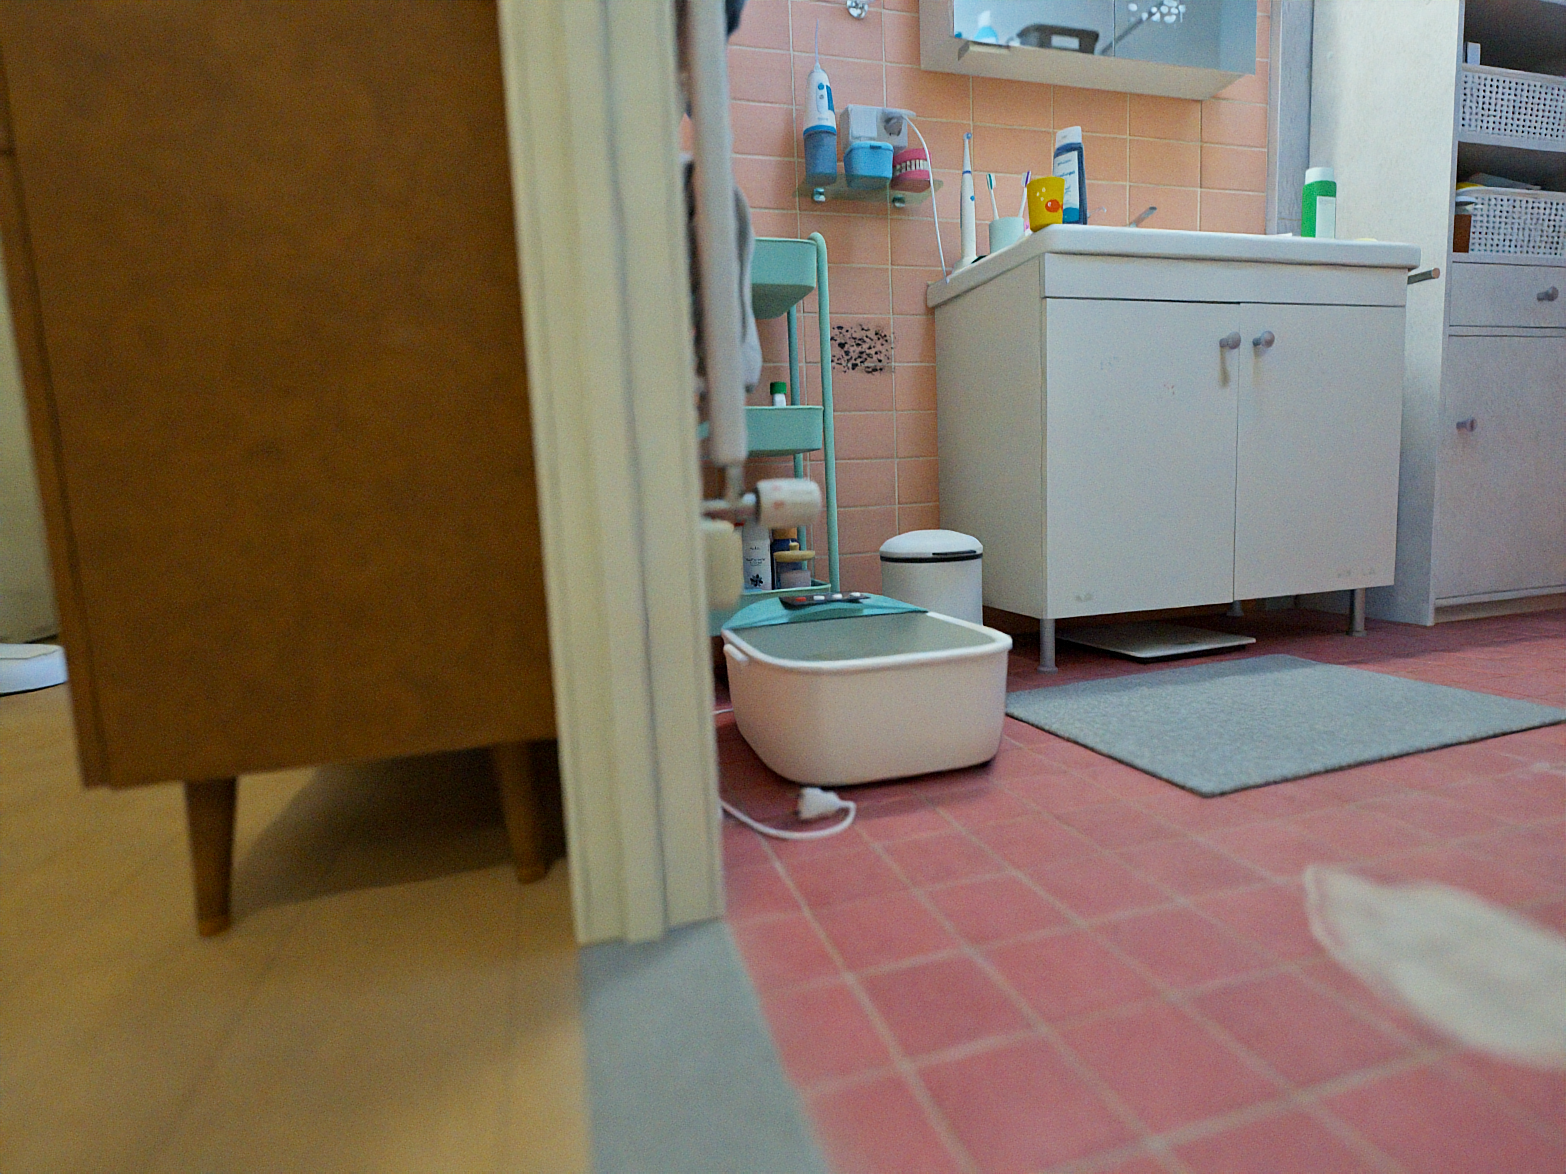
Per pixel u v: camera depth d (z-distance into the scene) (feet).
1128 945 2.093
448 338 2.252
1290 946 2.054
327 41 2.101
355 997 2.018
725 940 2.191
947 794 3.163
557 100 1.964
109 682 2.109
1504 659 4.902
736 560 2.358
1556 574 6.320
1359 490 5.446
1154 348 4.879
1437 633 5.743
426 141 2.188
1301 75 6.529
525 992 2.007
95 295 2.017
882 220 5.753
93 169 1.991
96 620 2.087
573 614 2.098
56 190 1.974
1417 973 1.922
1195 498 5.075
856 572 5.970
